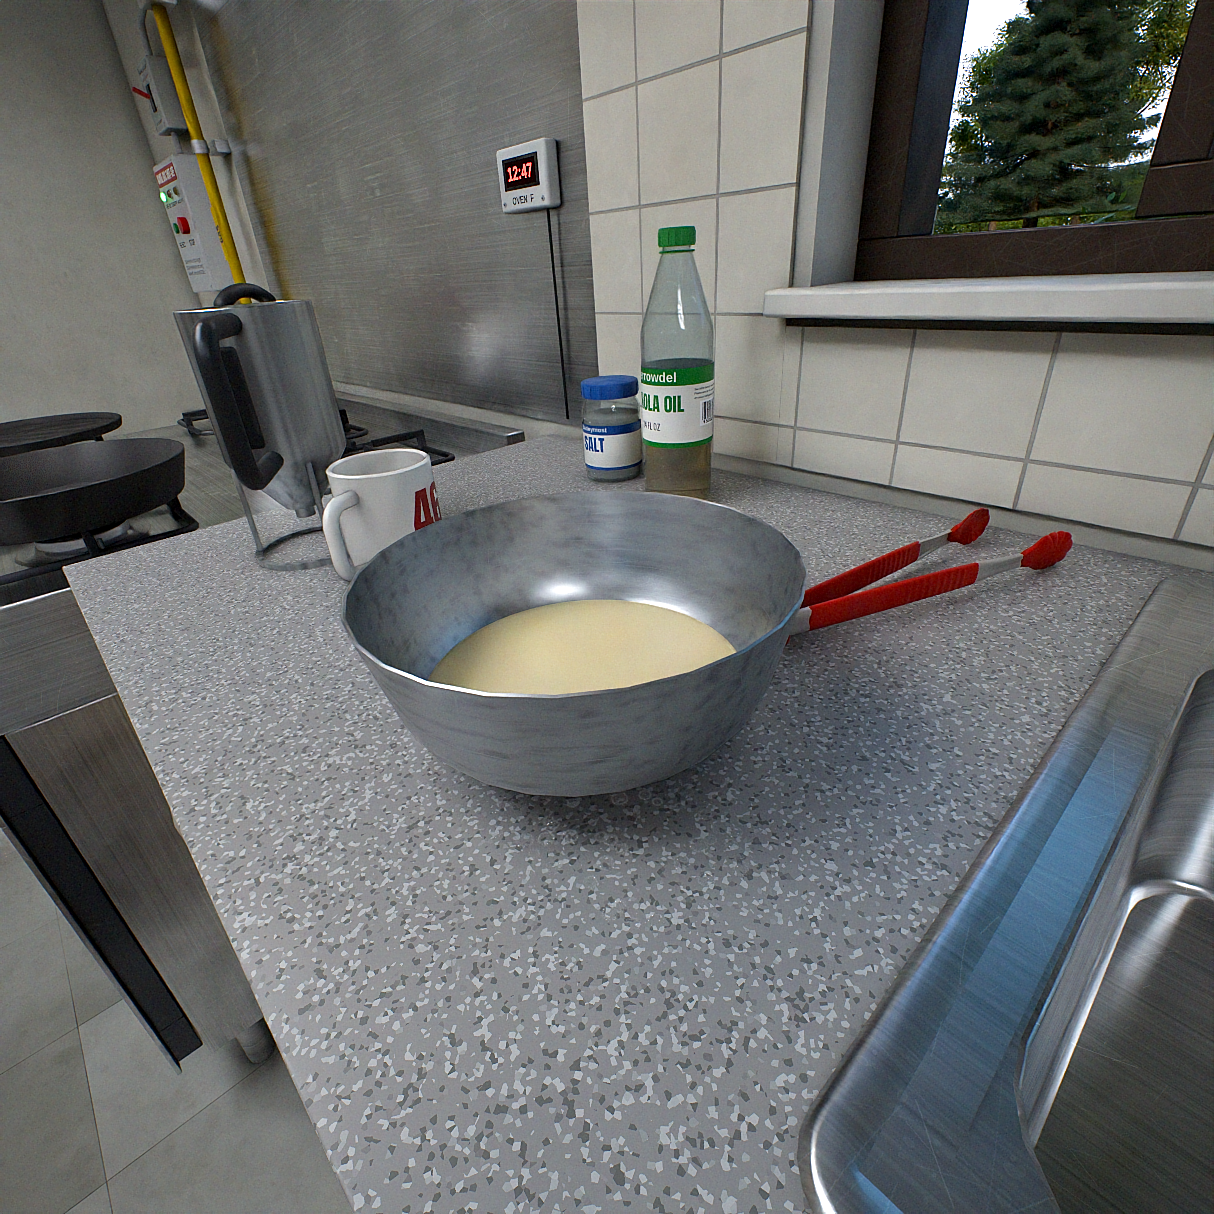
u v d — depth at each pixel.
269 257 1.520
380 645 0.319
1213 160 0.459
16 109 1.681
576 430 0.939
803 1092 0.198
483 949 0.247
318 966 0.245
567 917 0.257
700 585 0.392
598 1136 0.192
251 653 0.456
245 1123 0.994
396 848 0.293
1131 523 0.492
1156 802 0.403
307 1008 0.231
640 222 0.718
